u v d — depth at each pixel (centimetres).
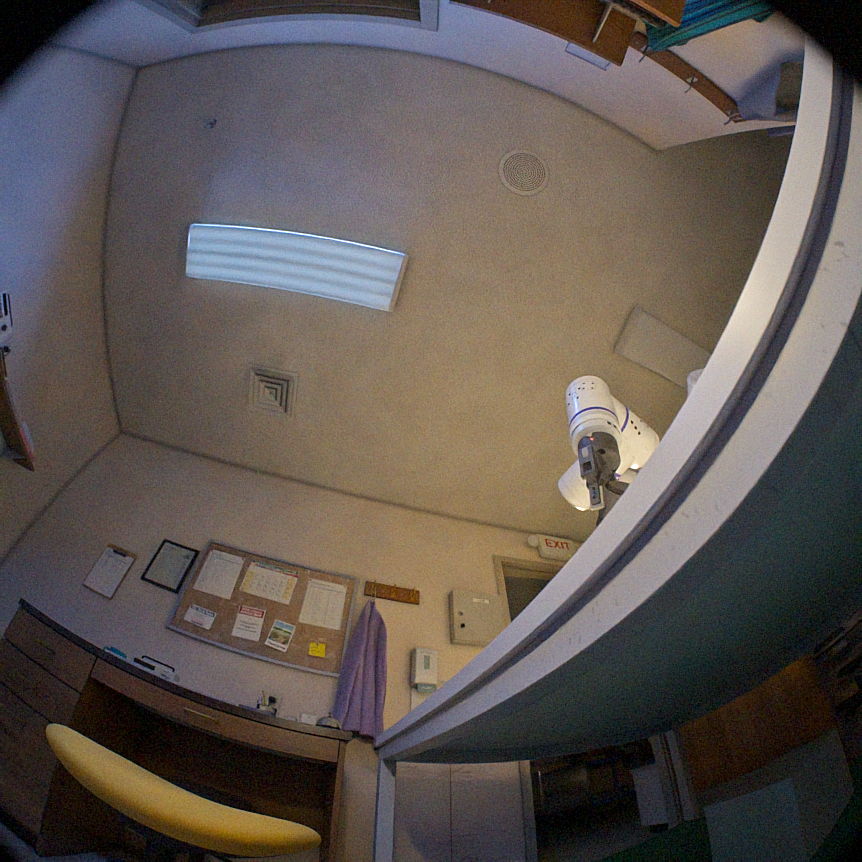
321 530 205.6
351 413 201.5
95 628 103.4
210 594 146.0
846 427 15.5
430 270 153.1
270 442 213.8
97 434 177.7
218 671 118.9
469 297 161.0
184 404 195.2
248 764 88.1
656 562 19.7
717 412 16.1
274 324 167.8
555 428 205.9
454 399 195.8
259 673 126.0
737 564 25.6
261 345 174.7
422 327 171.0
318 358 180.7
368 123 106.5
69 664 52.9
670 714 84.8
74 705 45.4
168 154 99.9
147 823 16.4
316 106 98.3
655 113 72.2
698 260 135.5
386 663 136.9
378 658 141.8
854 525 24.2
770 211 103.9
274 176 119.6
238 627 138.7
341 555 195.6
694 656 42.0
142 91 66.9
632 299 155.2
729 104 40.1
